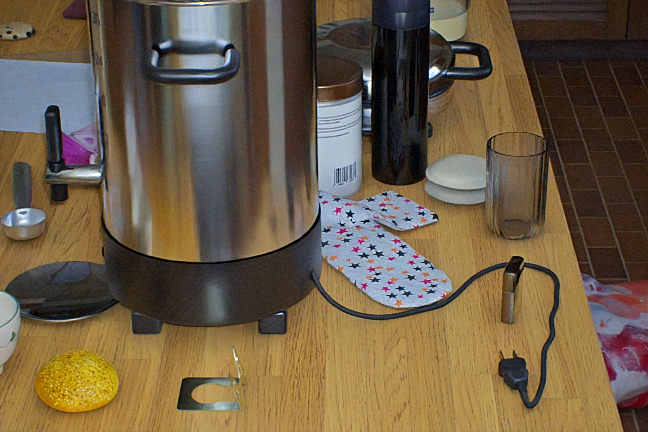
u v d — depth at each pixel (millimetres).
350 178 1734
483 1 2337
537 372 1413
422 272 1567
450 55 1890
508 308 1481
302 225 1446
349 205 1632
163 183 1378
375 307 1522
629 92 4409
